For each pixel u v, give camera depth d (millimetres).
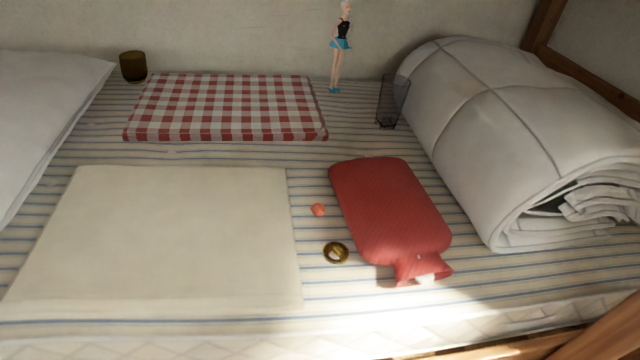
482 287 605
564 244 688
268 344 507
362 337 537
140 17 1033
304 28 1149
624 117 686
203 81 1018
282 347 518
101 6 988
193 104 912
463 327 582
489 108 674
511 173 593
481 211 633
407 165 782
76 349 450
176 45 1113
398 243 597
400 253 590
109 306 456
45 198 613
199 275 522
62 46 1041
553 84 754
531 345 614
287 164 801
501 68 780
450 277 614
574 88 762
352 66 1267
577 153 558
